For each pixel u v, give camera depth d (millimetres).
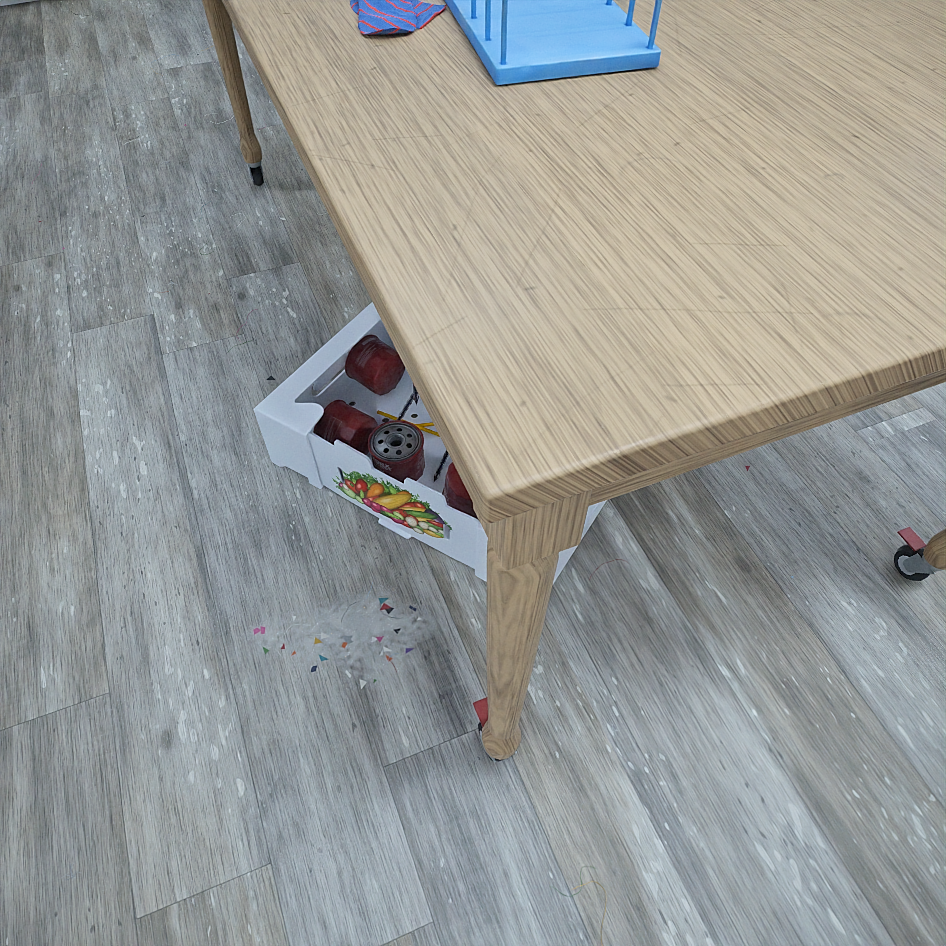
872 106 686
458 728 1081
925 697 1111
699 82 713
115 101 2275
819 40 777
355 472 1224
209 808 1011
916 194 594
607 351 476
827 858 975
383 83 709
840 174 611
